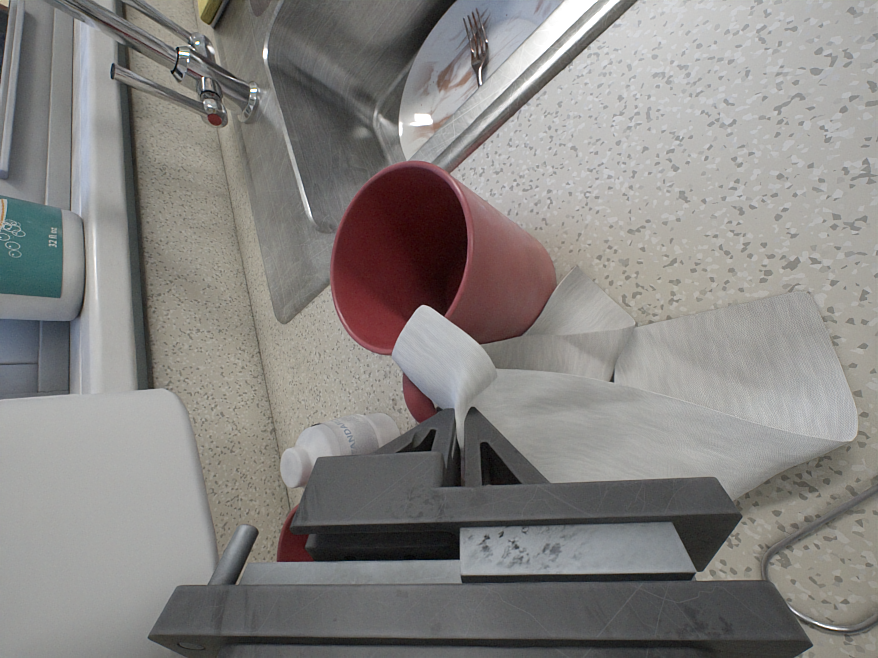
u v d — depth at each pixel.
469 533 0.065
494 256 0.127
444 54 0.466
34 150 0.386
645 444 0.149
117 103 0.378
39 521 0.103
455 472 0.102
